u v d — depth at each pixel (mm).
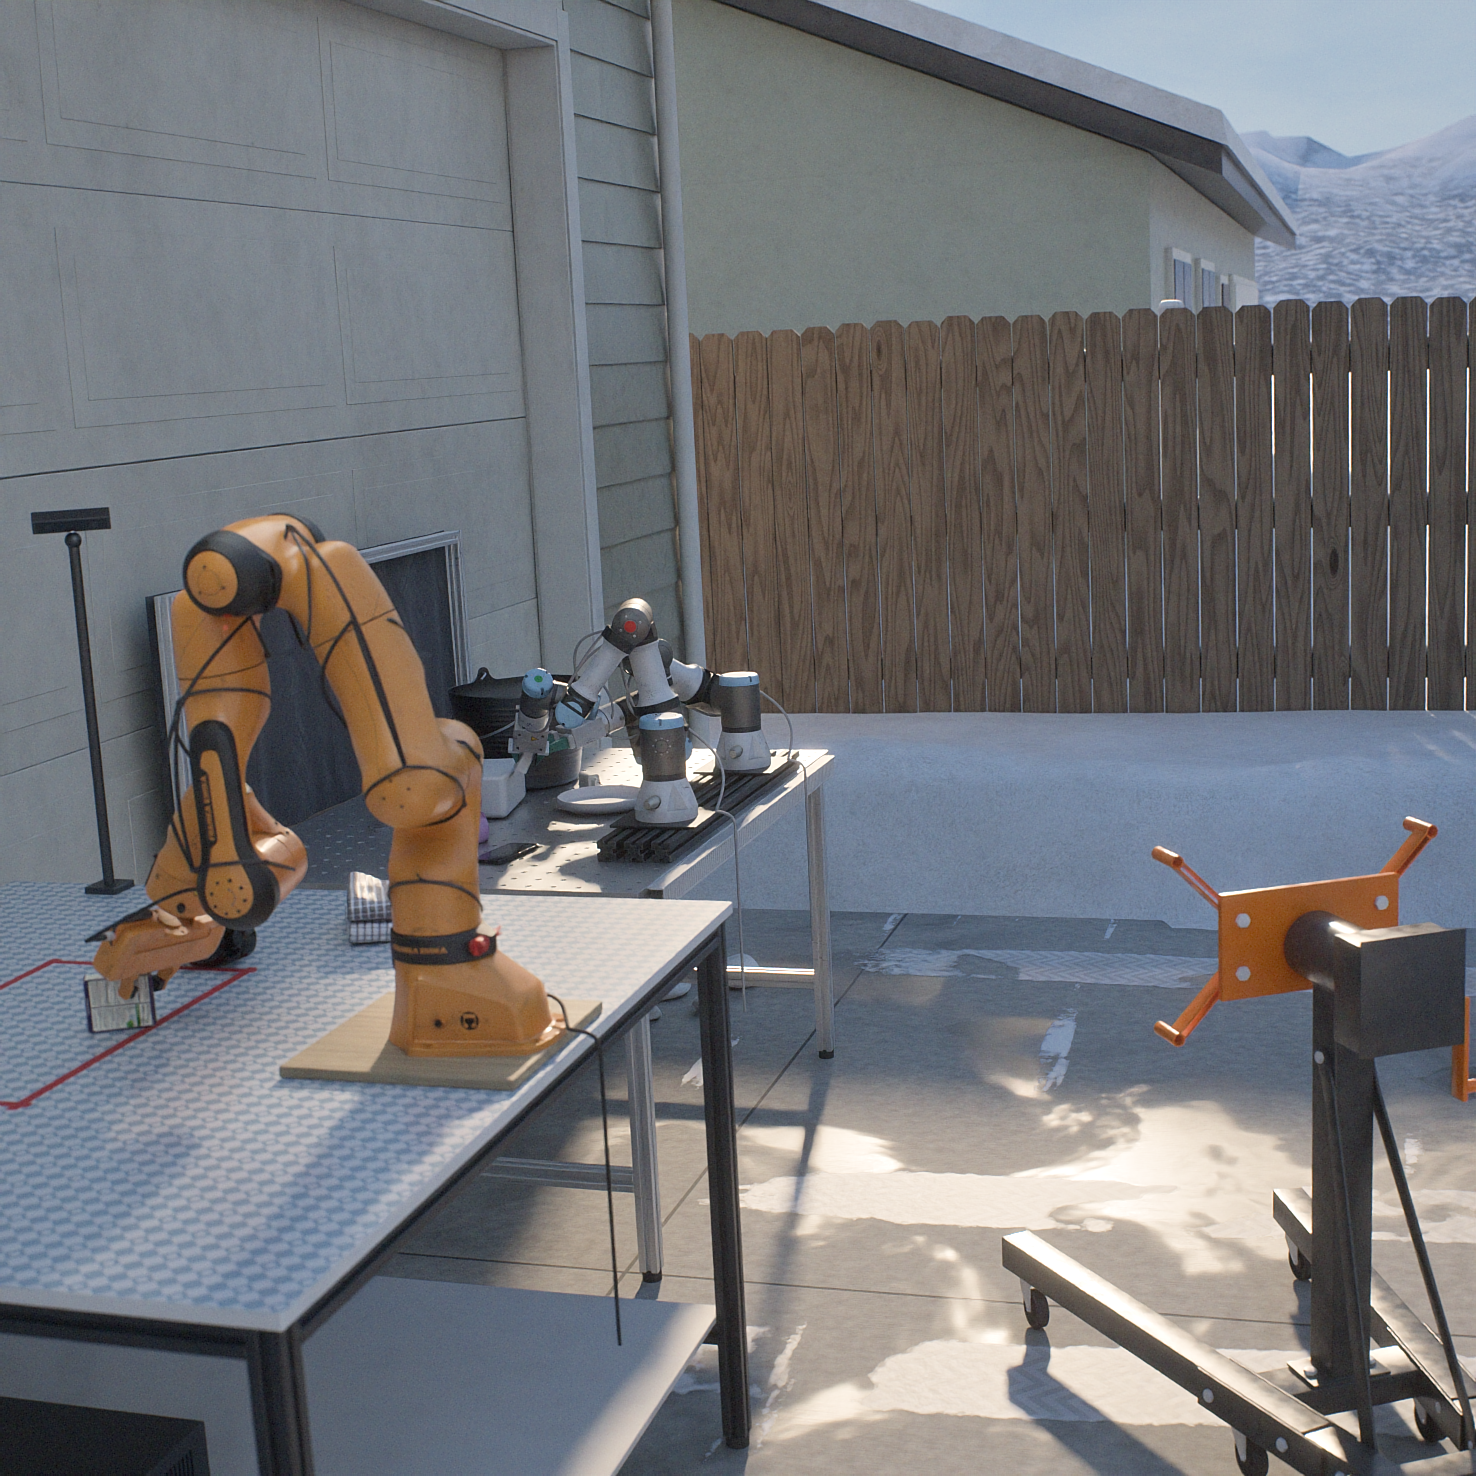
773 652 8981
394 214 5244
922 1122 4771
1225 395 8250
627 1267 4085
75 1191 2206
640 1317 3351
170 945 2729
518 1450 2954
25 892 3537
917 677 8821
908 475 8671
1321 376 8137
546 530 6111
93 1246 2062
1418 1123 4601
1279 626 8357
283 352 4697
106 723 4053
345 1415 3076
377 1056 2554
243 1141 2330
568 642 6157
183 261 4296
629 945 3038
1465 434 8026
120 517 4085
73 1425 2858
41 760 3852
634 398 6493
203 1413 3100
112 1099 2487
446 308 5531
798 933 6374
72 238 3926
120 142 4075
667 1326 3315
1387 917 3231
